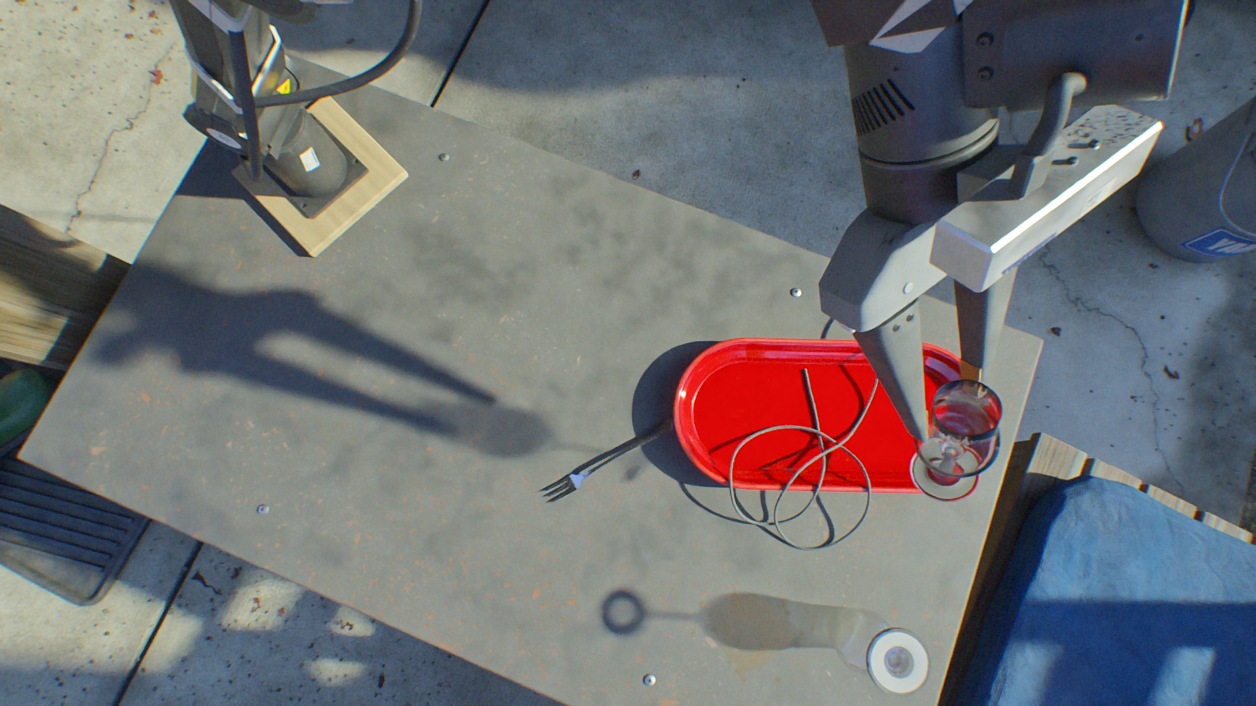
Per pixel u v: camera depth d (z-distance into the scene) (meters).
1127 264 1.252
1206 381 1.206
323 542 0.587
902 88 0.238
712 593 0.578
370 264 0.640
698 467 0.577
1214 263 1.252
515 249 0.643
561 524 0.590
